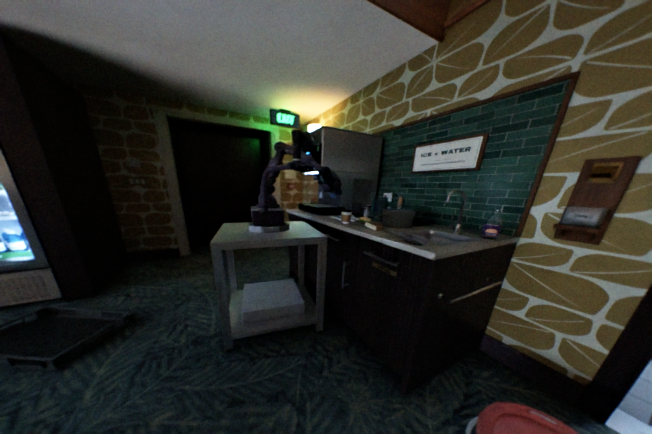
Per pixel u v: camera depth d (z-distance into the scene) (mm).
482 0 1013
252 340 1246
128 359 1087
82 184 1702
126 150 2146
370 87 1738
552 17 843
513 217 1018
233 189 3034
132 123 2108
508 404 701
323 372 1042
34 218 1390
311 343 1235
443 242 1064
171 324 1367
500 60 998
